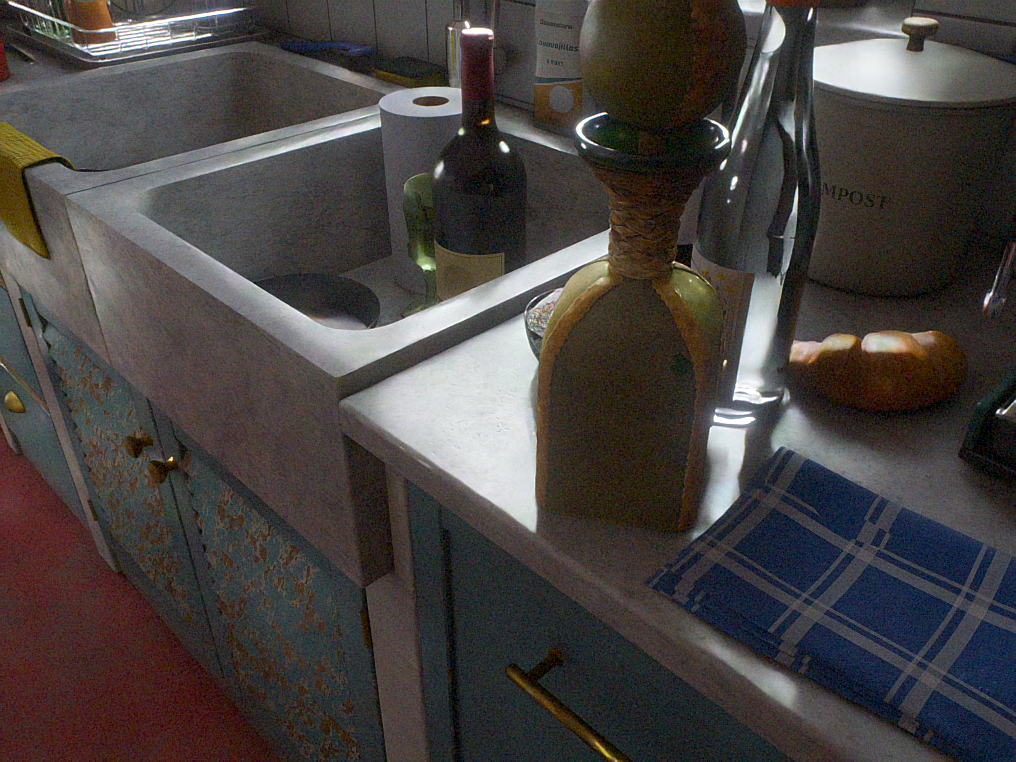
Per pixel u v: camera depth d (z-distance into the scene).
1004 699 0.423
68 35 1.533
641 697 0.583
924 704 0.419
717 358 0.487
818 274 0.793
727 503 0.551
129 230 0.863
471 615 0.715
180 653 1.569
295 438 0.737
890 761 0.403
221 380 0.810
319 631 0.973
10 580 1.715
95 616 1.640
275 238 1.096
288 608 1.033
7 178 1.046
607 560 0.510
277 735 1.297
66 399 1.449
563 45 1.076
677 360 0.471
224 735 1.431
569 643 0.622
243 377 0.768
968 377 0.671
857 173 0.724
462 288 0.914
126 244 0.853
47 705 1.478
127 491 1.395
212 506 1.091
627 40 0.404
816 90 0.722
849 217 0.746
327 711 1.066
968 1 0.802
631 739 0.612
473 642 0.731
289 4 1.570
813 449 0.597
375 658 0.887
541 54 1.105
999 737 0.405
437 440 0.605
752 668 0.446
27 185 1.019
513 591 0.651
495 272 0.903
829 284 0.789
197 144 1.502
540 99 1.133
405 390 0.656
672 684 0.542
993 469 0.562
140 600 1.672
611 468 0.513
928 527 0.510
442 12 1.297
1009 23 0.786
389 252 1.228
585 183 1.057
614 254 0.483
